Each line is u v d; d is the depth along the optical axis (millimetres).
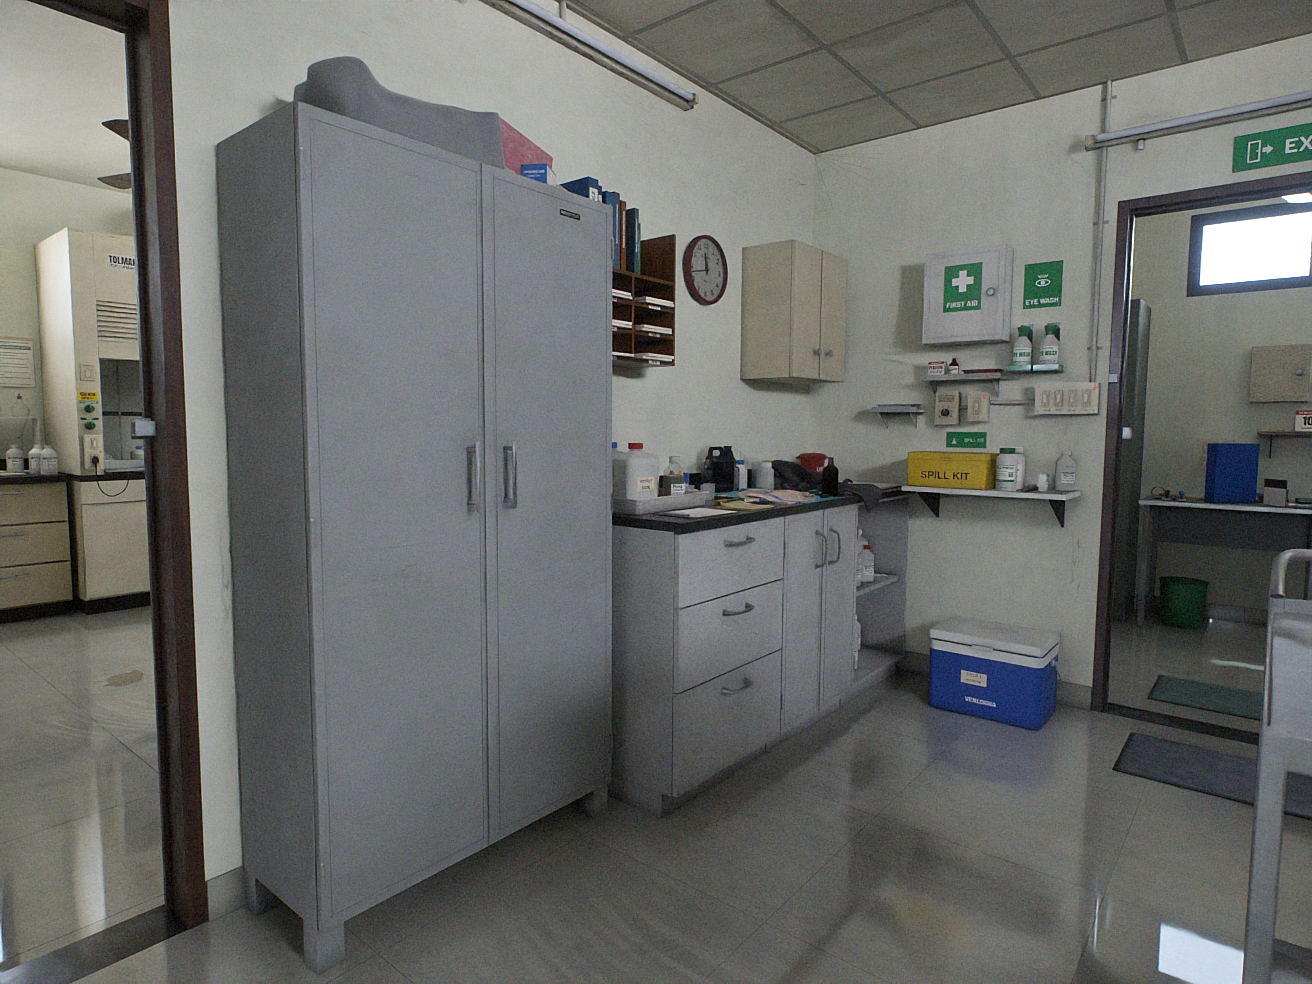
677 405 3075
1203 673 3664
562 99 2507
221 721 1790
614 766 2378
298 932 1751
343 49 1928
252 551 1702
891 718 3068
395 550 1679
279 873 1708
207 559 1747
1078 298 3119
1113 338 3045
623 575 2308
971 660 3083
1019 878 1982
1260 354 4443
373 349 1612
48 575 4512
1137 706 3220
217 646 1774
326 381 1537
